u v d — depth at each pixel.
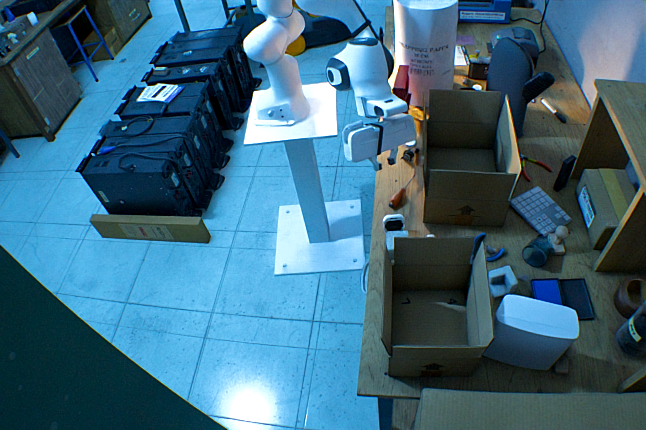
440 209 1.149
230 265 2.259
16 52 2.726
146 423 0.726
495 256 1.089
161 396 0.785
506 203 1.084
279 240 2.305
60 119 3.327
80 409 0.555
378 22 3.712
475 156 1.335
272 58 1.395
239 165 2.734
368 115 1.012
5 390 0.423
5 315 0.435
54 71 3.193
